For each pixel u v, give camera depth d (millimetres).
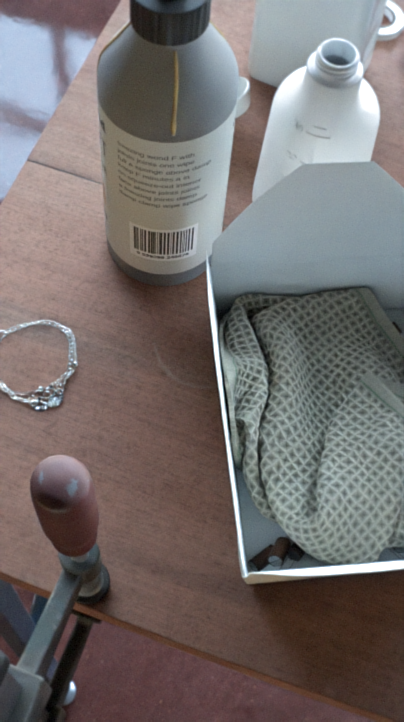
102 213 788
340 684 647
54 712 689
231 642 656
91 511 496
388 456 649
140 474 701
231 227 669
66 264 768
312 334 715
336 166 638
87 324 747
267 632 660
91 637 1695
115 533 683
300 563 679
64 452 705
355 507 638
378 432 658
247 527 687
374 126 680
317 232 681
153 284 758
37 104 2158
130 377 731
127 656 1685
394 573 681
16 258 768
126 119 593
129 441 711
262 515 692
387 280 732
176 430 716
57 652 1681
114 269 768
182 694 1663
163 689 1665
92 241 777
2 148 2105
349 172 643
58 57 2217
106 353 738
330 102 630
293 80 678
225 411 643
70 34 2247
